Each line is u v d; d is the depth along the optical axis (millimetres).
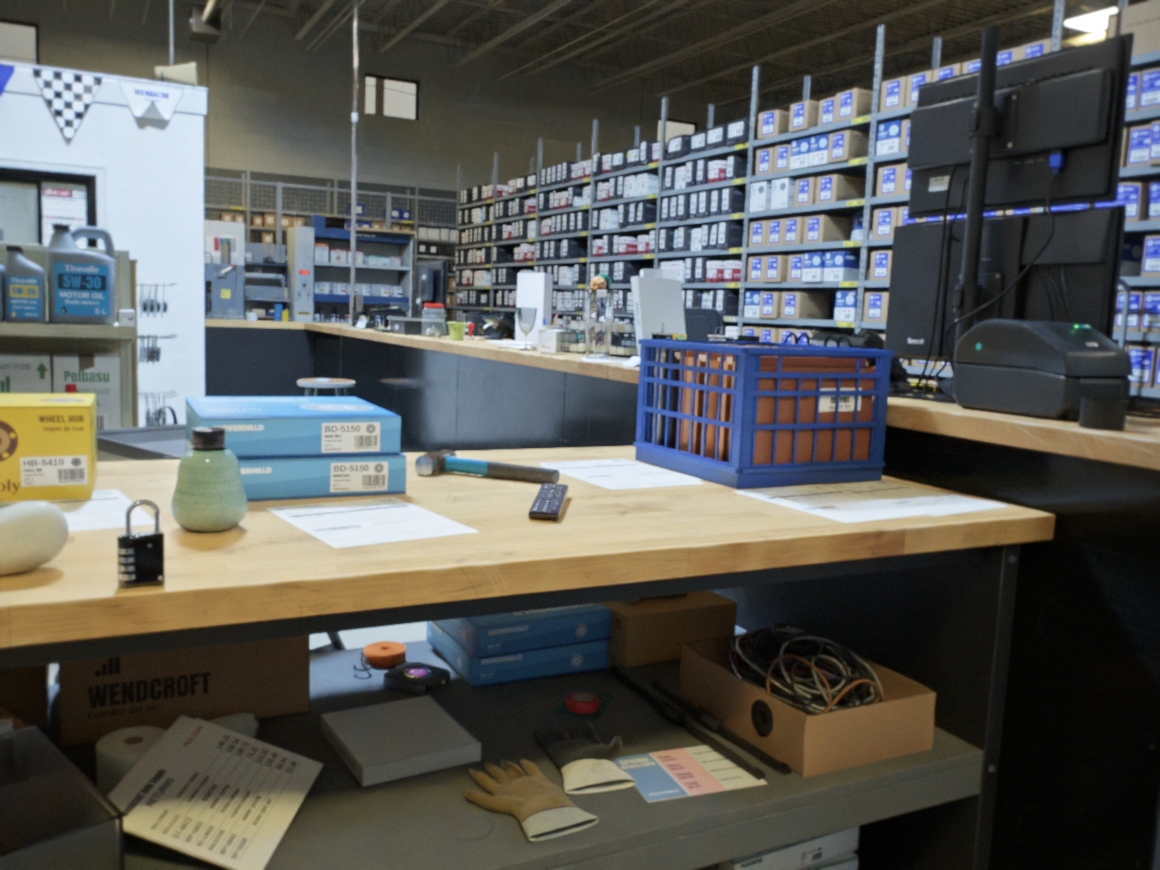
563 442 3462
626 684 1956
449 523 1435
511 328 5124
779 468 1856
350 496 1604
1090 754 1666
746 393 1802
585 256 9080
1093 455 1597
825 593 2077
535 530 1416
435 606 1251
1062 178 2008
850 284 5716
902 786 1634
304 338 7169
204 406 1660
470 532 1384
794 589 2167
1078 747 1686
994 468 1830
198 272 6442
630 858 1396
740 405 1806
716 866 1723
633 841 1395
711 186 6947
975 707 1732
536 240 9597
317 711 1766
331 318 10857
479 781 1507
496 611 1291
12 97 5850
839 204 5786
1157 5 4081
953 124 2222
